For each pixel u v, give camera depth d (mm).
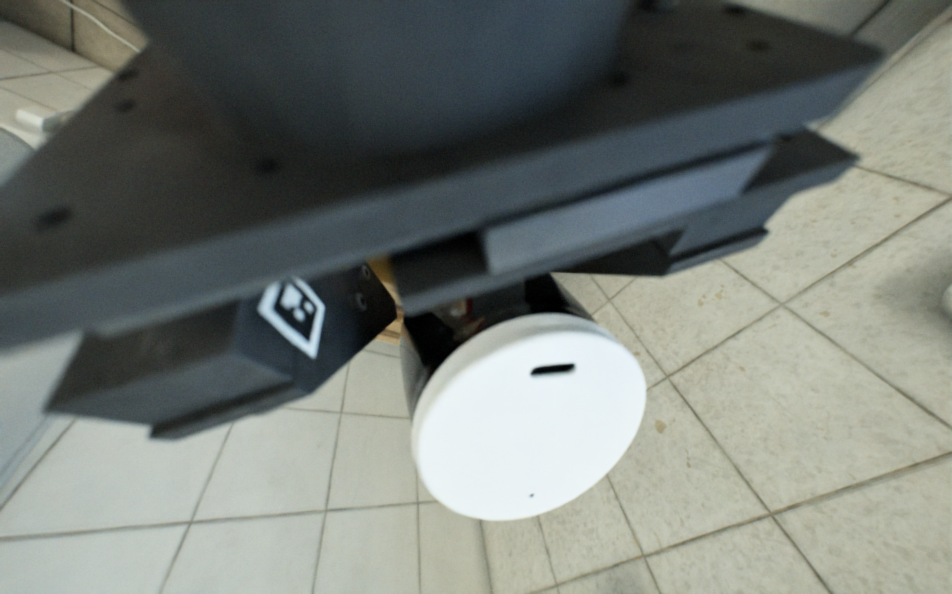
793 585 254
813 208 328
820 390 279
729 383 333
